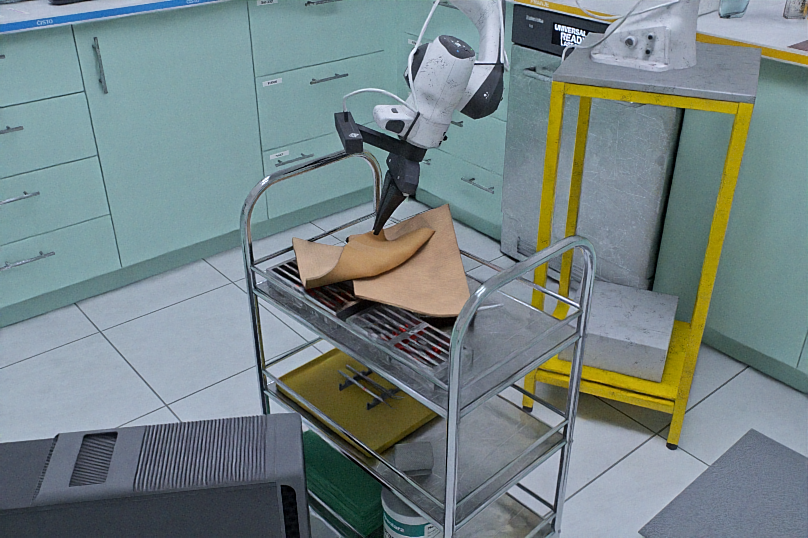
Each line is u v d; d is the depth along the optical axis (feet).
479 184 9.222
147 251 8.476
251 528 4.166
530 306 4.566
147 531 4.073
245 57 8.343
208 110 8.302
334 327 4.366
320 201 9.744
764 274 6.800
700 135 6.840
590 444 6.530
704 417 6.822
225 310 8.263
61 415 6.835
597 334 6.454
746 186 6.665
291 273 4.862
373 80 9.555
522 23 7.811
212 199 8.747
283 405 4.983
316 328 4.369
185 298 8.464
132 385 7.189
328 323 4.398
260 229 9.572
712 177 6.882
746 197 6.697
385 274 4.766
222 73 8.244
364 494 4.967
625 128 7.276
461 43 4.478
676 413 6.289
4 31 6.666
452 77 4.399
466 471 4.479
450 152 9.433
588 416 6.830
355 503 4.912
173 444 4.196
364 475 5.105
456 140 9.281
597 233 7.940
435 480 4.419
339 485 5.035
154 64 7.741
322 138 9.394
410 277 4.772
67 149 7.510
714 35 6.316
